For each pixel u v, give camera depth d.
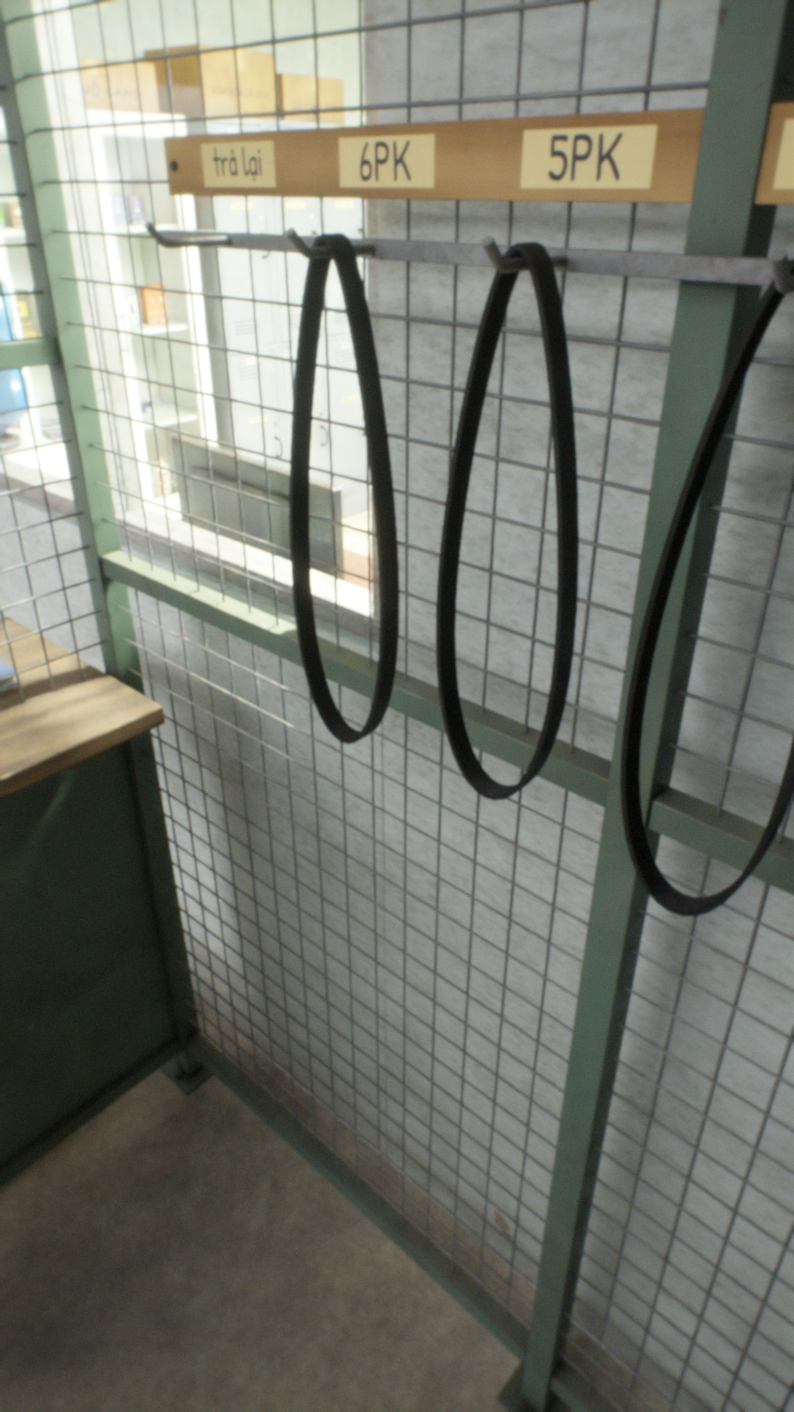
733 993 0.944
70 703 1.255
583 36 0.577
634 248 0.725
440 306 0.872
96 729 1.195
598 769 0.791
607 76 0.690
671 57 0.655
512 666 0.983
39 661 1.366
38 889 1.378
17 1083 1.479
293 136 0.743
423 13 0.772
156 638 1.502
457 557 0.725
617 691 0.900
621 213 0.721
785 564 0.737
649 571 0.666
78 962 1.490
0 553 1.807
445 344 0.884
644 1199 1.176
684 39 0.645
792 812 0.818
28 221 1.048
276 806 1.440
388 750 1.188
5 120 1.004
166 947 1.614
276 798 1.431
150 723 1.244
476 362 0.623
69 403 1.138
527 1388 1.298
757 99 0.508
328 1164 1.520
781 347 0.678
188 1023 1.731
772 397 0.696
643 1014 1.048
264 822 1.486
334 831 1.352
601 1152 0.997
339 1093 1.677
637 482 0.800
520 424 0.860
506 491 0.901
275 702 1.329
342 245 0.675
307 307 0.712
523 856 1.086
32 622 1.827
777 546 0.615
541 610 0.927
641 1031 1.061
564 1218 1.067
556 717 0.706
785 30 0.490
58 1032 1.509
